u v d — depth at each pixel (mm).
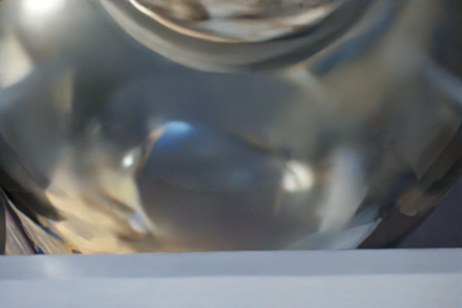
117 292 78
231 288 79
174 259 84
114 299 78
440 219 1241
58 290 79
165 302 77
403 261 82
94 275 81
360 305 76
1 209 136
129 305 77
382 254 84
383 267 81
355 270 81
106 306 77
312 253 84
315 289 78
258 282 79
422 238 1230
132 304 77
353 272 80
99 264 83
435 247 1226
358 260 83
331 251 85
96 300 77
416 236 1231
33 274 81
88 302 77
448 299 77
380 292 78
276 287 79
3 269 82
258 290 78
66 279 80
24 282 80
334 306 76
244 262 83
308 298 77
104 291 78
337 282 79
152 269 82
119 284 79
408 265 82
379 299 77
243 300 77
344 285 79
